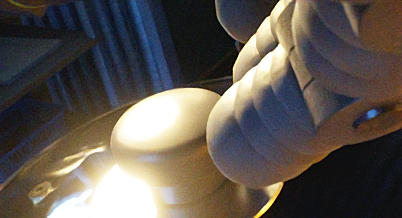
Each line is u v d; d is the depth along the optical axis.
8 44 1.923
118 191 0.234
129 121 0.218
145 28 1.973
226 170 0.063
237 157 0.061
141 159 0.205
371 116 0.052
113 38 2.088
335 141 0.057
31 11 0.497
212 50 2.284
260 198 0.213
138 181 0.210
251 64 0.078
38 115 2.063
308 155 0.060
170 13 2.091
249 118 0.059
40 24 2.257
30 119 2.091
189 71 2.201
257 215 0.208
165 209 0.218
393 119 0.054
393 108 0.052
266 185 0.064
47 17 2.235
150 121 0.212
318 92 0.053
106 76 1.909
